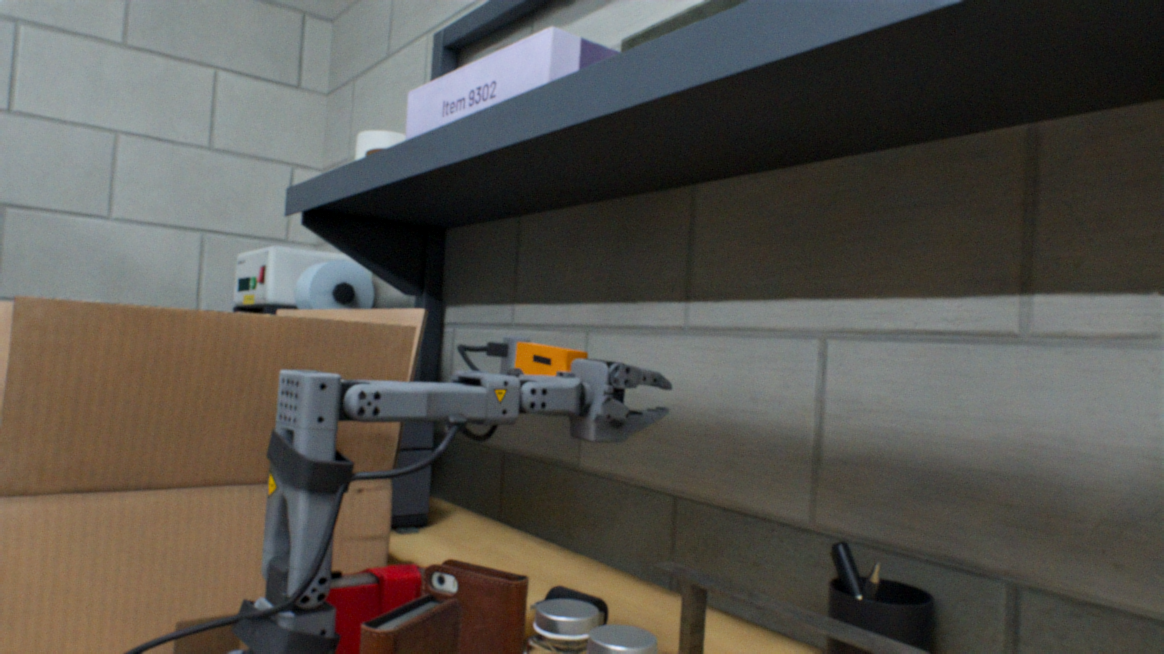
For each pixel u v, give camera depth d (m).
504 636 0.489
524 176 1.015
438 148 0.929
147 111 1.912
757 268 0.928
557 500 1.207
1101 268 0.644
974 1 0.466
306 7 2.131
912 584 0.752
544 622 0.548
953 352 0.736
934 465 0.743
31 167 1.778
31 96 1.777
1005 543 0.688
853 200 0.832
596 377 0.651
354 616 0.607
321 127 2.159
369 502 0.708
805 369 0.865
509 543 1.180
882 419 0.788
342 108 2.066
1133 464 0.617
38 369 0.537
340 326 0.656
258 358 0.622
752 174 0.944
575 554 1.141
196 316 0.587
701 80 0.591
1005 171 0.710
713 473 0.961
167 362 0.583
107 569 0.583
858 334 0.816
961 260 0.736
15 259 1.763
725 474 0.945
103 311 0.551
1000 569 0.690
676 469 1.011
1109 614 0.623
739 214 0.956
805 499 0.854
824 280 0.854
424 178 1.066
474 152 0.860
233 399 0.619
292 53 2.111
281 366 0.635
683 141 0.805
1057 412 0.662
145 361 0.574
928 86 0.608
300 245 2.130
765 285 0.917
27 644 0.554
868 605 0.650
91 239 1.848
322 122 2.161
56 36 1.803
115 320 0.556
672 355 1.031
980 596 0.702
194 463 0.614
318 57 2.152
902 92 0.625
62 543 0.566
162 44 1.929
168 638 0.505
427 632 0.424
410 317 0.757
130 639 0.593
